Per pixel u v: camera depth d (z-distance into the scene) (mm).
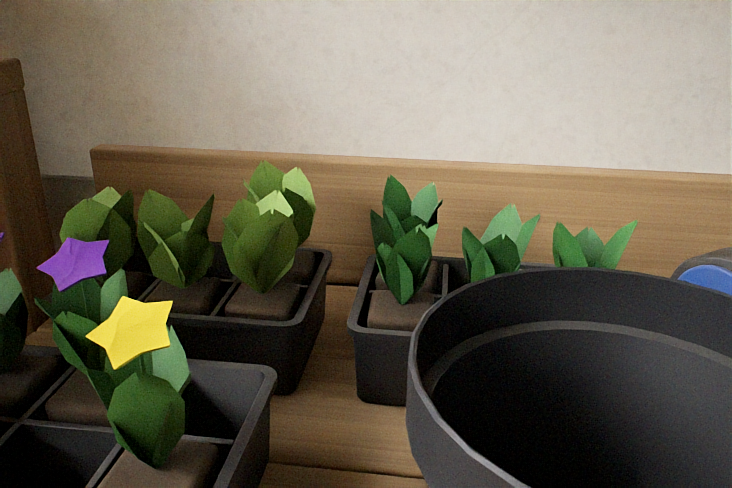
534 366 235
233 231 327
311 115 442
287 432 314
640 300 228
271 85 440
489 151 434
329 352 380
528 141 429
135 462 224
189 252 332
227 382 285
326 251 400
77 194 500
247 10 429
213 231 457
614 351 233
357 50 427
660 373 227
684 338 225
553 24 407
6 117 421
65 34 449
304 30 427
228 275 413
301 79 436
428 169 419
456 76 423
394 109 434
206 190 445
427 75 425
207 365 284
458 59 420
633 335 230
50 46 452
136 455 207
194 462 224
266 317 327
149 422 205
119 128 462
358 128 441
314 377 356
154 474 219
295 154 439
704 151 416
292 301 338
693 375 221
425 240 305
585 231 322
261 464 278
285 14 426
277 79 438
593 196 412
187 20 435
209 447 232
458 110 429
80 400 255
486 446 232
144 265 418
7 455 242
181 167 441
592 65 411
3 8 449
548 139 427
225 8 430
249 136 452
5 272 271
